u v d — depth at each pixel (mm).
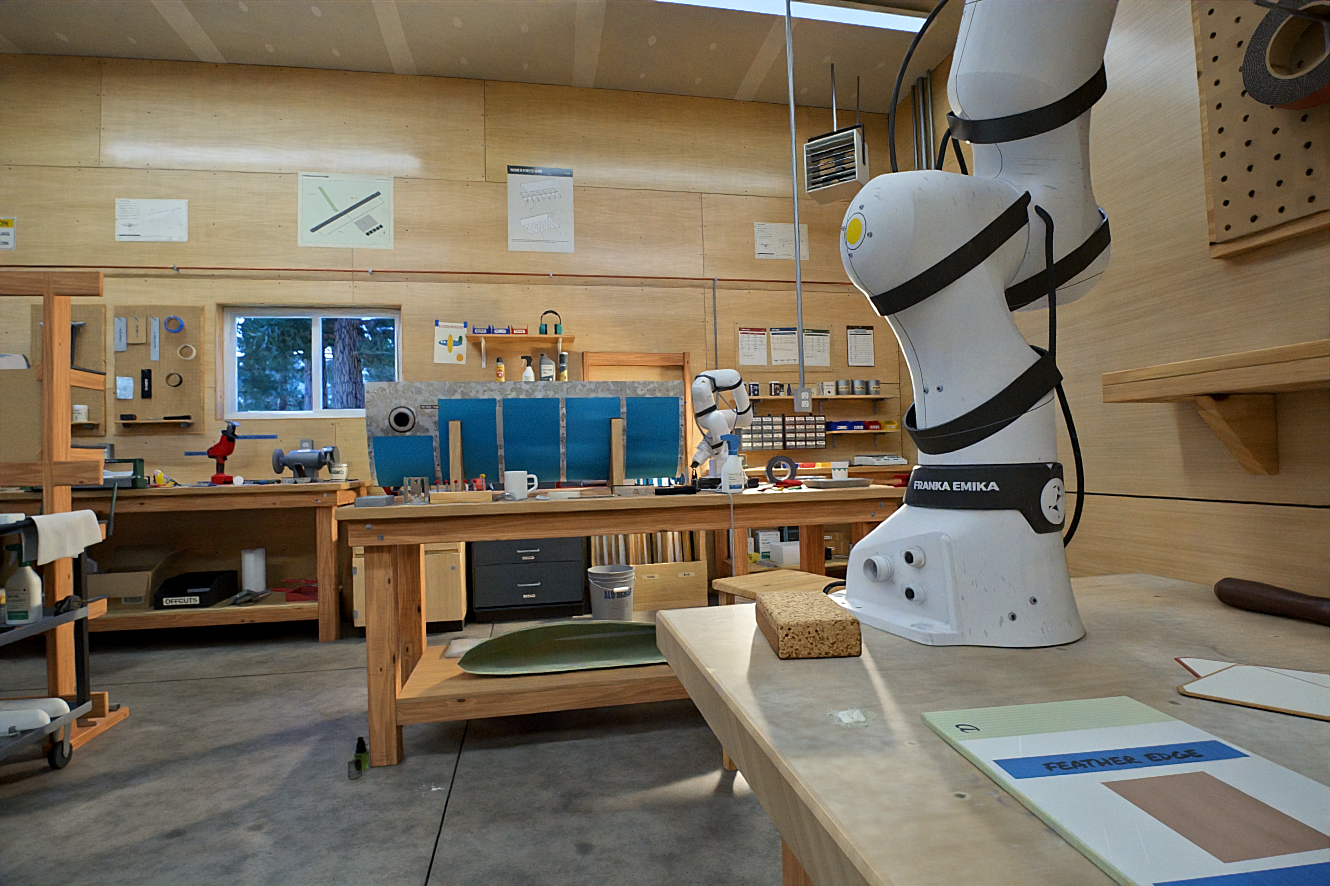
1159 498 745
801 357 3056
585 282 4606
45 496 2202
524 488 2299
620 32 4041
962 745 320
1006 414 505
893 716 371
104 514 3978
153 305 4047
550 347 4546
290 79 4255
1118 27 773
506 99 4529
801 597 561
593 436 2515
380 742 2099
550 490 2529
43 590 3810
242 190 4182
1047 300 563
